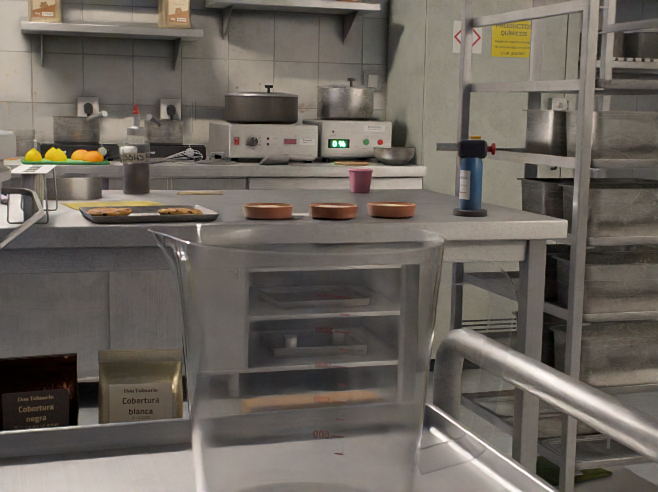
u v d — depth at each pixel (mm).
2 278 3681
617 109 5056
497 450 798
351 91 4243
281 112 4105
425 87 4251
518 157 2512
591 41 2180
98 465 800
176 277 652
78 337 3786
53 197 2317
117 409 2475
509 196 4425
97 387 4113
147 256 1924
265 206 2048
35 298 3724
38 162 3632
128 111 4377
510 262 4468
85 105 4257
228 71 4479
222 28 4447
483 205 2413
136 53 4356
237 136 3993
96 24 4288
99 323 3802
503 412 2767
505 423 2607
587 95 2194
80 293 3768
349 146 4202
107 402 2469
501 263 4456
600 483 2736
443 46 4249
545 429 2611
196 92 4450
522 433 2193
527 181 2543
